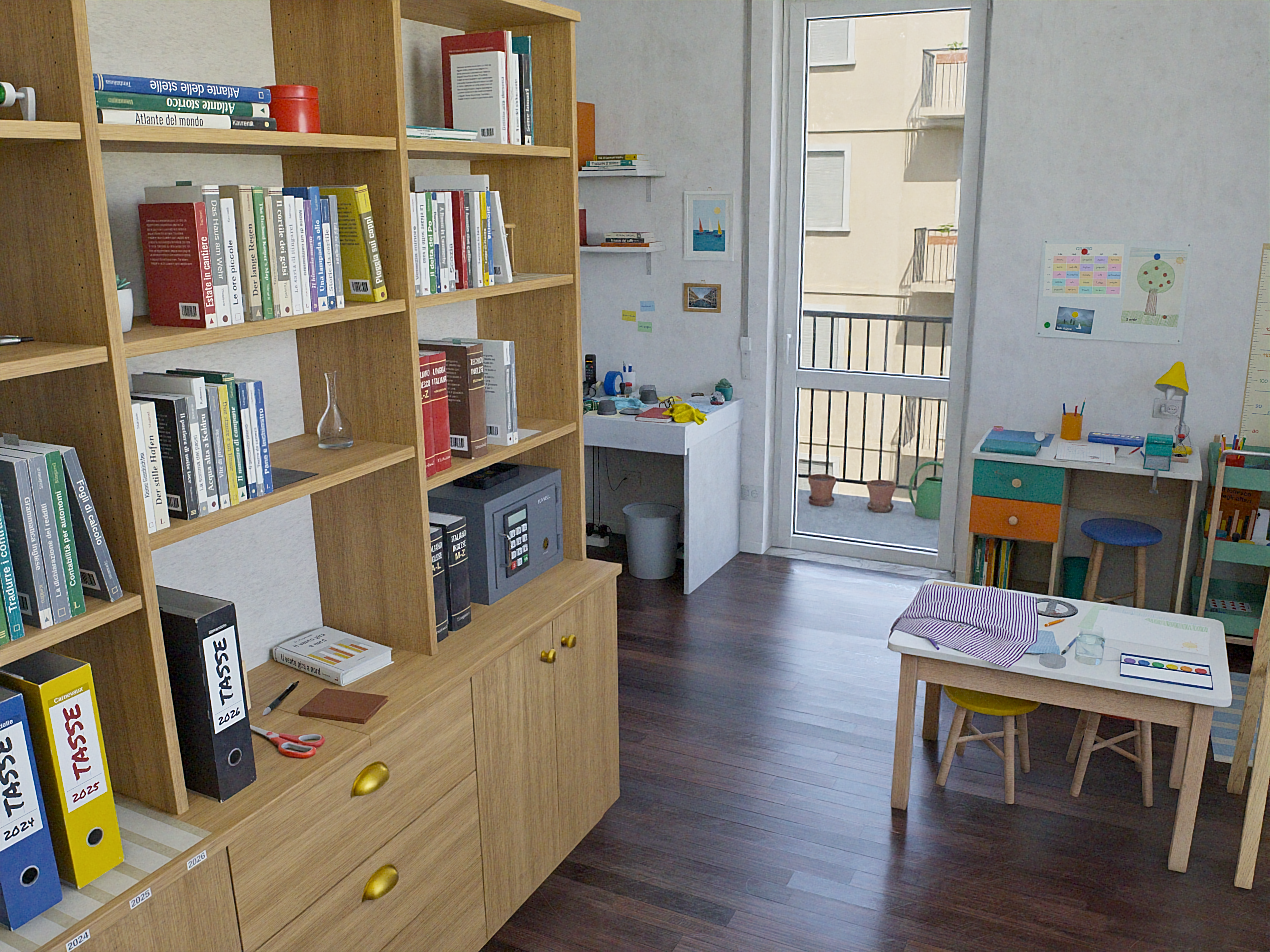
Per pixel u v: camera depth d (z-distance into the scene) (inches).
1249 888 101.49
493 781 91.25
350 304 76.46
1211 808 115.81
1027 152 164.06
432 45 96.77
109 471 59.41
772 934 97.68
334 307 73.76
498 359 94.05
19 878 53.87
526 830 97.47
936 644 110.64
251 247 66.20
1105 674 103.70
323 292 72.49
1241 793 118.07
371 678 83.26
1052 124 161.45
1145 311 161.56
